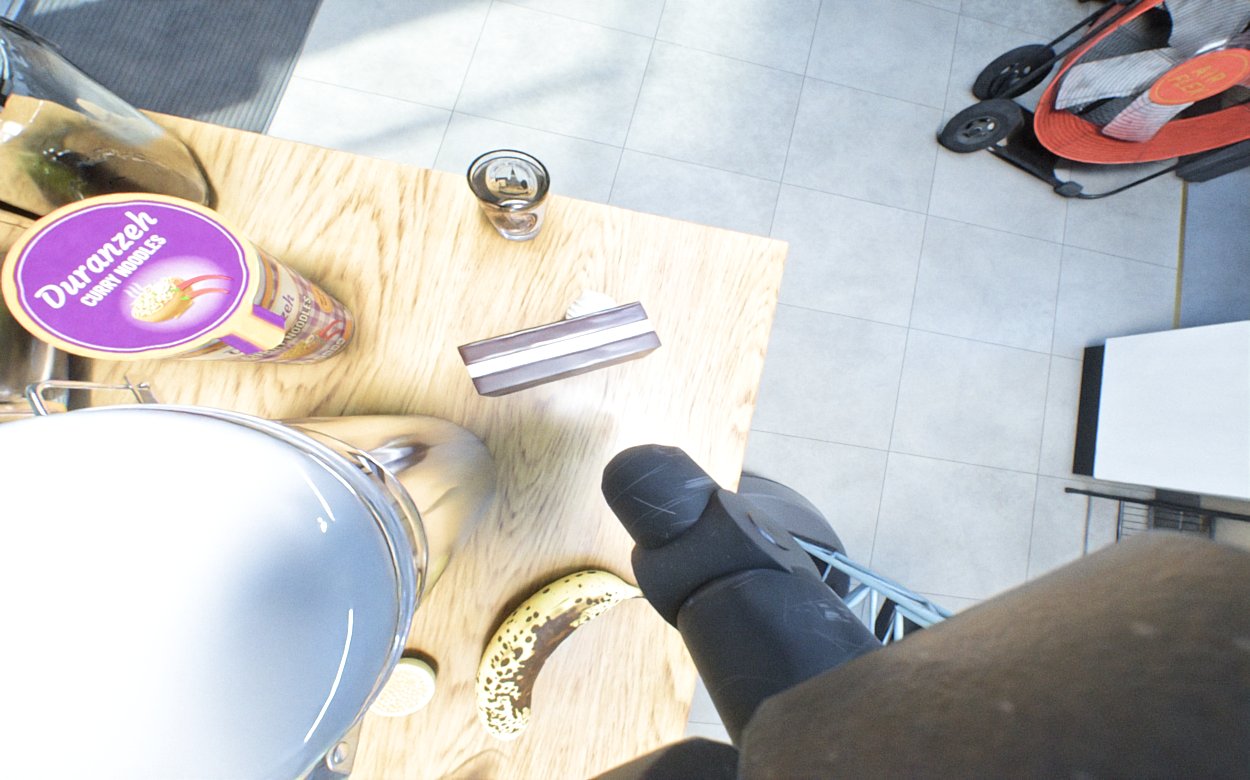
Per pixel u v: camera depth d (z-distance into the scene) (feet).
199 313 0.528
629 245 0.975
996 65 4.609
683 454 0.287
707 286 0.985
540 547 0.874
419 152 4.134
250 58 4.034
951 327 4.606
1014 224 4.863
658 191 4.385
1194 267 5.099
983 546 4.347
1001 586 4.319
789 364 4.331
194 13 4.021
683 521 0.237
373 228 0.910
